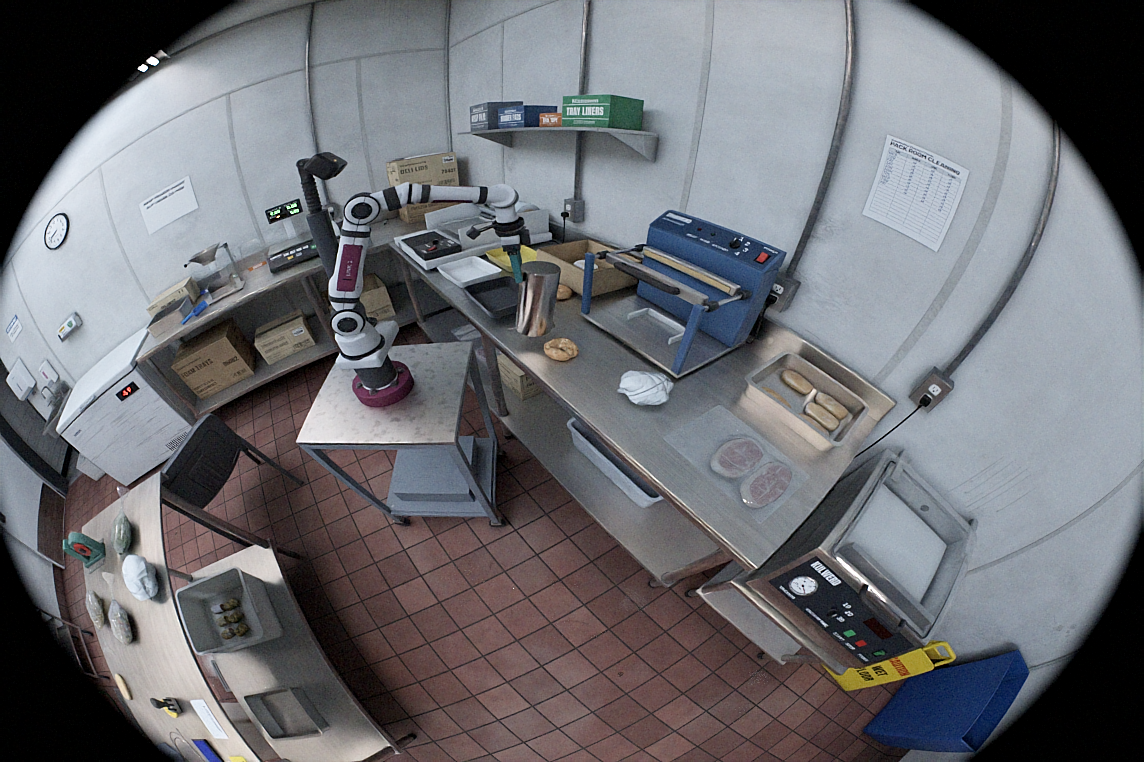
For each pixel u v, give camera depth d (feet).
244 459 5.227
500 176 5.538
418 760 1.930
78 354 2.640
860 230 2.018
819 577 2.016
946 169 1.010
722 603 3.480
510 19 2.302
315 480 5.117
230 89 1.716
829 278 2.536
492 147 5.123
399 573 4.172
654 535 4.054
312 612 3.474
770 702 2.676
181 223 3.467
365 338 2.418
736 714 2.619
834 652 1.874
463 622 3.749
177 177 2.588
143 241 2.944
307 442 2.581
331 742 1.519
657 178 3.290
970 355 1.686
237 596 2.777
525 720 2.711
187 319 3.885
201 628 2.035
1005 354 1.370
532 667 3.336
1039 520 1.116
